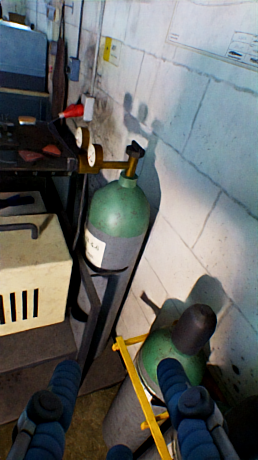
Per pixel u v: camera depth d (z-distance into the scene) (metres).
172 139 0.949
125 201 0.815
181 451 0.097
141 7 1.064
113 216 0.815
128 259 0.933
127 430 1.007
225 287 0.775
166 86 0.956
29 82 2.623
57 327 0.983
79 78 1.857
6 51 2.401
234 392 0.775
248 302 0.705
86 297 1.066
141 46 1.088
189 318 0.675
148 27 1.030
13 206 2.044
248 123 0.662
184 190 0.911
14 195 2.154
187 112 0.865
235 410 0.574
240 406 0.561
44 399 0.109
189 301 0.934
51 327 0.978
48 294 0.859
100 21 1.402
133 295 1.342
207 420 0.102
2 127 1.760
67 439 1.217
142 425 0.729
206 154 0.803
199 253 0.866
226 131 0.727
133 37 1.140
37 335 0.944
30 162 1.476
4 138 1.630
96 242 0.886
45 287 0.830
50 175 1.494
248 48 0.644
